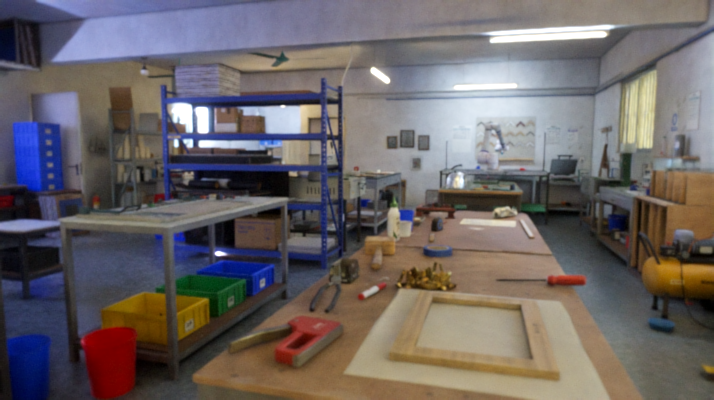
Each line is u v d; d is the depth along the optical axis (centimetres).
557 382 78.6
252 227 517.9
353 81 1042.3
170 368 249.6
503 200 514.0
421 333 100.0
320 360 87.0
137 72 972.3
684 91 505.9
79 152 729.3
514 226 246.3
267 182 564.3
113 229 250.7
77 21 659.2
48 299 383.0
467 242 202.2
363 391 75.7
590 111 943.9
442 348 92.3
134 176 852.4
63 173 741.2
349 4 549.6
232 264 391.6
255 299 344.2
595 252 576.7
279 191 561.1
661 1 462.5
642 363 270.9
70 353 268.4
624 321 339.2
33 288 413.3
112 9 612.4
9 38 659.6
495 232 227.9
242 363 85.5
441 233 224.5
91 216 259.6
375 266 153.6
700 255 342.0
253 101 526.4
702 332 317.7
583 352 90.5
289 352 84.3
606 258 543.7
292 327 97.2
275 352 85.8
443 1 520.2
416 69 1001.7
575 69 916.7
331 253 509.4
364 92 1038.0
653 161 596.1
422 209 277.9
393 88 1019.4
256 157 511.9
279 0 572.9
